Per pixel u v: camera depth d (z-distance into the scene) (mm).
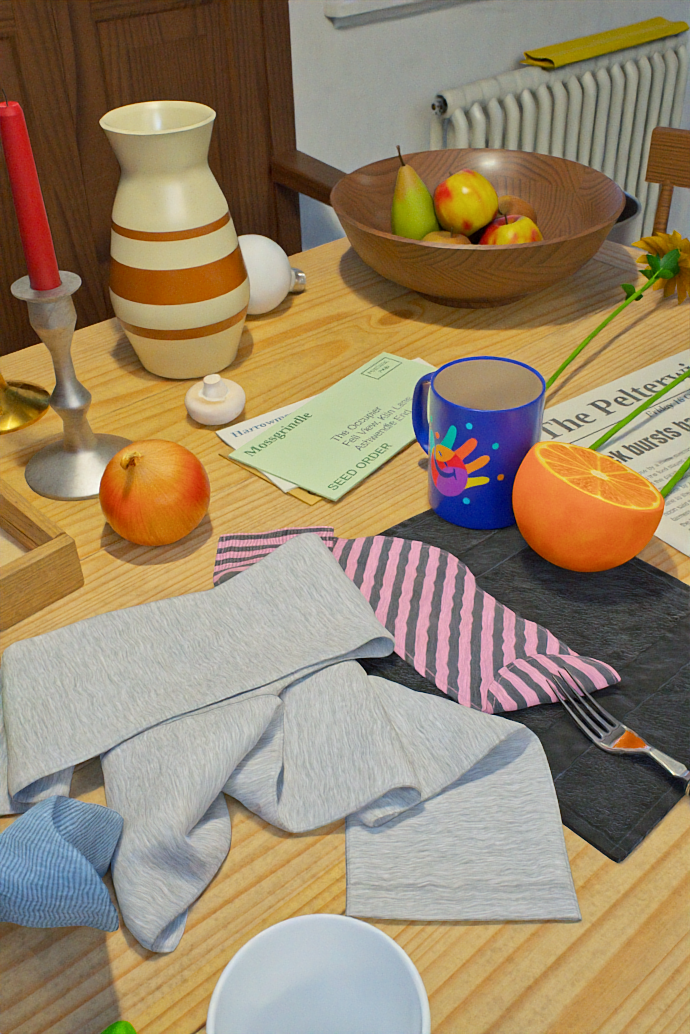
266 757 560
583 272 1129
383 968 405
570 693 604
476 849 528
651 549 731
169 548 746
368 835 536
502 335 1009
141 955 489
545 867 518
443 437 718
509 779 559
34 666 620
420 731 579
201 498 724
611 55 2049
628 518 644
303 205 1813
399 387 916
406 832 537
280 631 654
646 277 1039
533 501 662
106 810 488
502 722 566
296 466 816
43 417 903
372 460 820
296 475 806
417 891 509
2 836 429
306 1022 432
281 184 1664
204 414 865
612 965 479
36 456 836
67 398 783
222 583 698
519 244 931
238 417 894
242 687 598
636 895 508
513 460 714
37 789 555
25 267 1467
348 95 1774
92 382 953
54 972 483
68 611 692
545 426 859
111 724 581
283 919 503
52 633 648
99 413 906
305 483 796
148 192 851
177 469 714
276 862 529
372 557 718
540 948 487
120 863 500
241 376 955
